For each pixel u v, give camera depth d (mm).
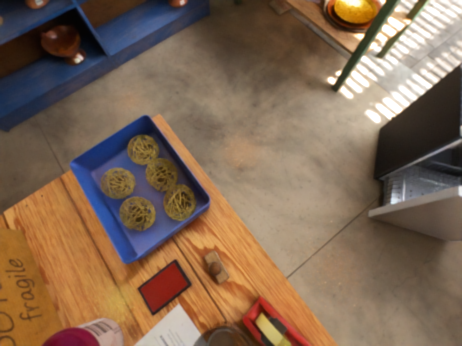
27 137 1586
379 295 1190
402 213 1115
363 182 1388
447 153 1384
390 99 1569
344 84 1624
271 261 489
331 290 1207
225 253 498
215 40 1807
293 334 414
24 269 470
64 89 1633
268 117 1562
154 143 553
